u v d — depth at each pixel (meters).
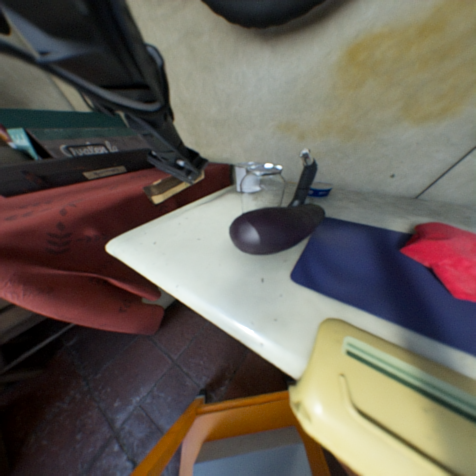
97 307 0.444
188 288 0.211
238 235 0.198
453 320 0.161
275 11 0.311
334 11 0.328
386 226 0.315
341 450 0.105
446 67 0.315
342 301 0.181
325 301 0.187
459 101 0.337
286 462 0.359
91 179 0.553
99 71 0.114
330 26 0.344
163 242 0.295
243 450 0.383
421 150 0.420
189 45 0.494
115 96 0.130
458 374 0.128
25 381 0.690
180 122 0.735
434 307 0.172
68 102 1.016
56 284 0.363
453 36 0.289
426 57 0.317
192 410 0.480
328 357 0.138
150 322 0.634
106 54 0.093
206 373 0.694
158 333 0.836
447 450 0.097
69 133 0.589
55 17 0.077
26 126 0.619
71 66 0.107
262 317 0.174
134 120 0.177
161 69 0.153
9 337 0.557
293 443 0.383
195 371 0.701
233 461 0.363
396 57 0.333
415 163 0.445
